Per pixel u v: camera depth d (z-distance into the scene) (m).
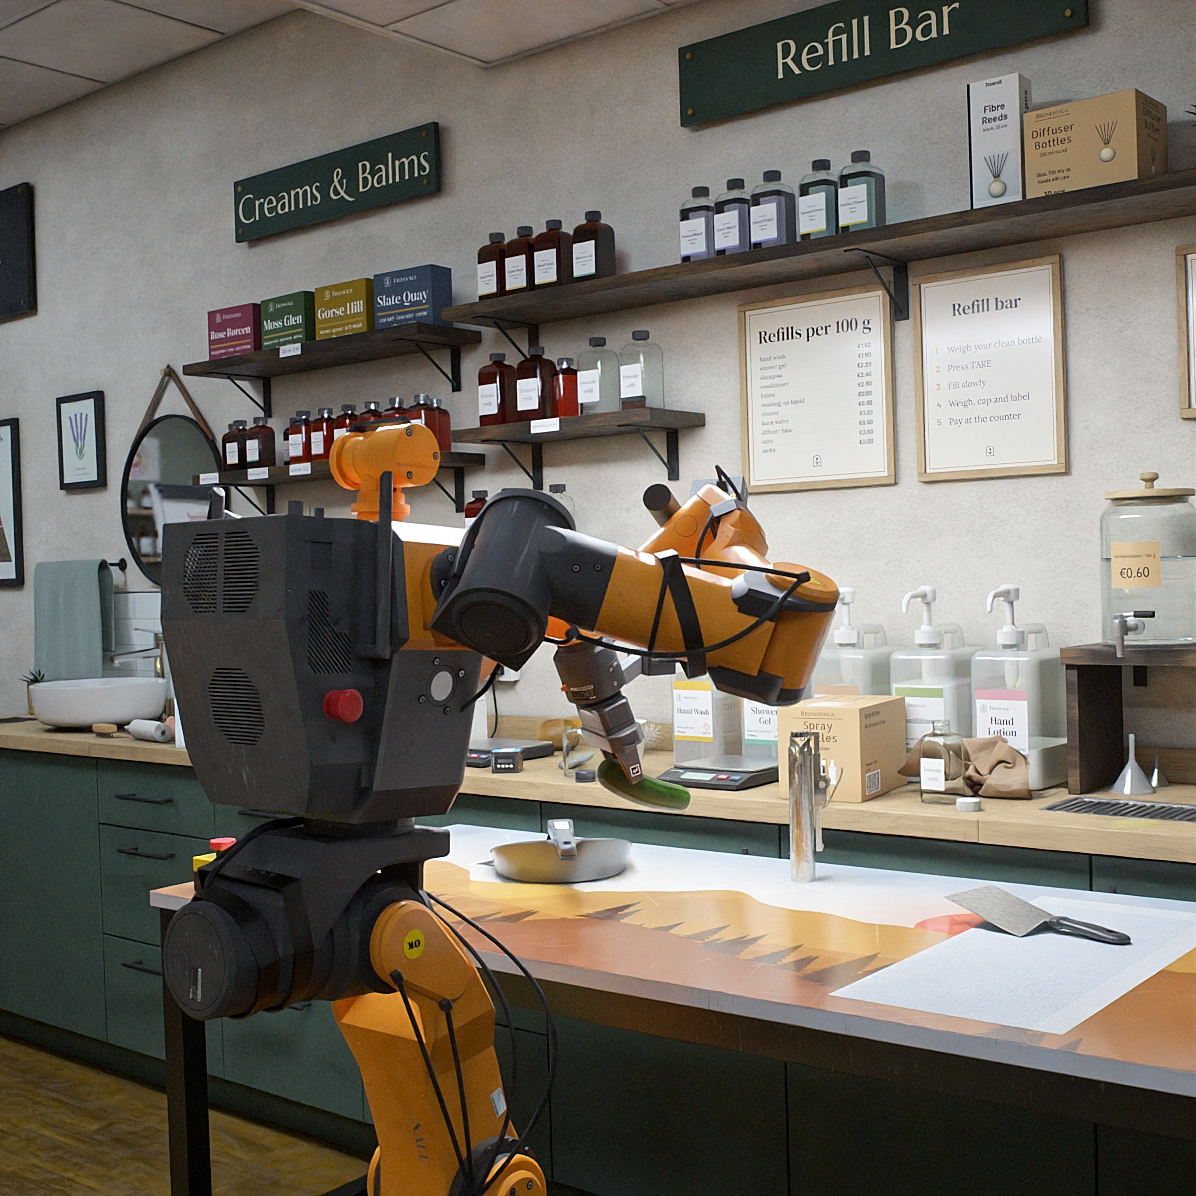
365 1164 3.351
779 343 3.155
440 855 1.614
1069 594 2.785
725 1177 2.704
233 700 1.605
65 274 4.863
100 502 4.773
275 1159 3.394
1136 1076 1.434
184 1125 2.368
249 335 4.046
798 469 3.135
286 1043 3.480
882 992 1.701
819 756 2.308
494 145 3.659
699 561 1.453
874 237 2.771
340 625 1.466
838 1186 2.556
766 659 1.489
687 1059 2.750
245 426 4.083
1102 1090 1.465
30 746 4.107
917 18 2.902
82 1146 3.500
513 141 3.619
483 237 3.691
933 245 2.815
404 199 3.826
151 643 4.619
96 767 3.944
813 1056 1.664
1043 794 2.575
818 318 3.094
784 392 3.151
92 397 4.740
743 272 3.023
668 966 1.843
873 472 3.025
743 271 3.013
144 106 4.564
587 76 3.469
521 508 1.470
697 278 3.072
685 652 1.425
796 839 2.307
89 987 3.997
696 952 1.907
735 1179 2.691
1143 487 2.692
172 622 1.523
